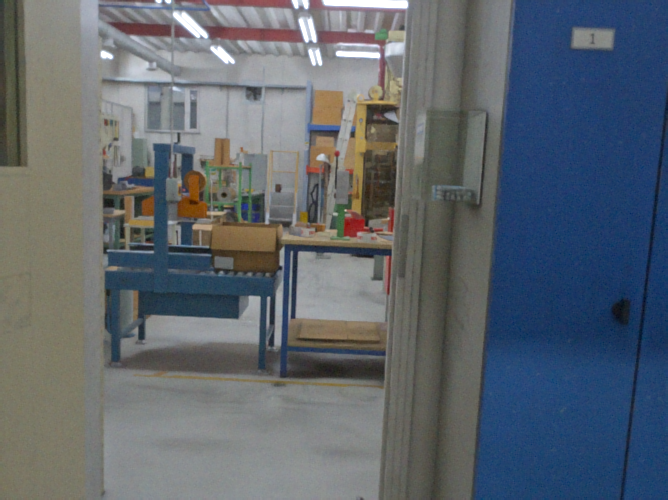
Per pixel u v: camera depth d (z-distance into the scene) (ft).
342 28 33.006
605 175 3.969
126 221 18.444
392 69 29.028
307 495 8.025
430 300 5.773
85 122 5.996
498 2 4.235
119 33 30.998
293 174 43.139
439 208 5.656
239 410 10.702
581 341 4.119
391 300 5.896
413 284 5.717
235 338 15.125
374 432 10.050
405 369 5.829
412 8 5.515
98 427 6.696
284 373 12.449
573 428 4.202
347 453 9.264
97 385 6.612
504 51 4.004
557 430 4.206
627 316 3.976
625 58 3.869
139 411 10.468
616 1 3.824
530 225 4.024
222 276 12.363
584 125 3.930
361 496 8.060
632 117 3.916
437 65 5.486
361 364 13.541
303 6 26.498
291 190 43.293
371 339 12.662
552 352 4.134
